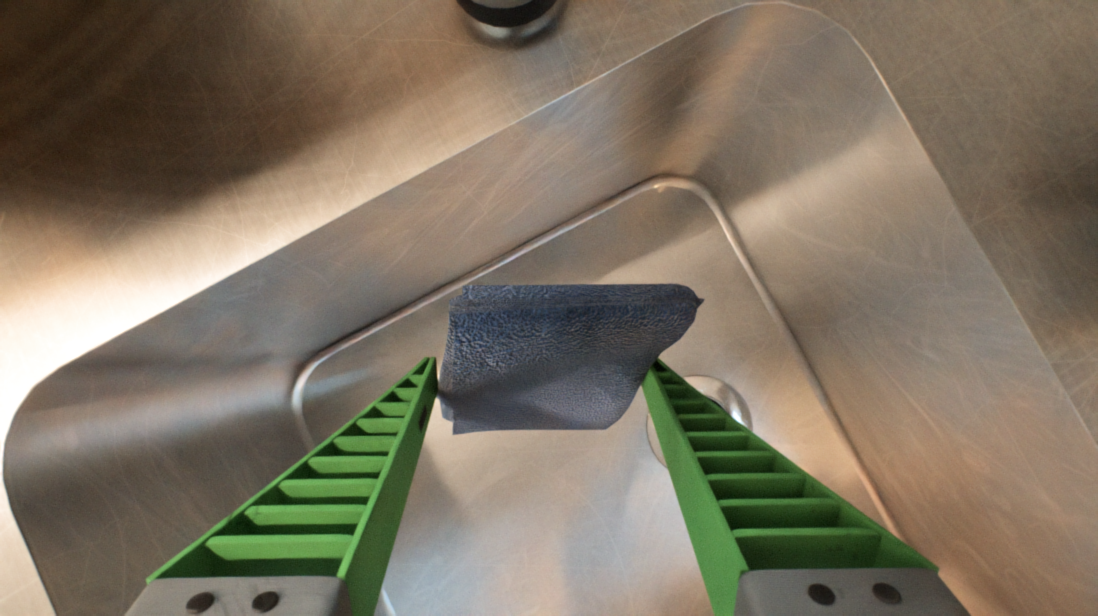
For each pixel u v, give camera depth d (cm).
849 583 10.6
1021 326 22.3
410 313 49.1
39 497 25.8
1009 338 23.3
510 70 23.8
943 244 24.2
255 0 24.7
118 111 24.9
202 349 32.2
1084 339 21.9
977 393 27.1
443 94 24.0
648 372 19.9
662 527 46.9
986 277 22.8
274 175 24.3
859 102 24.8
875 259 29.6
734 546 11.5
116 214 24.7
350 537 12.0
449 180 26.3
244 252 24.2
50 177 25.0
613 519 47.2
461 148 23.8
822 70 25.9
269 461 43.1
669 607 46.6
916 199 24.4
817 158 30.1
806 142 30.4
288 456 45.7
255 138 24.4
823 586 10.5
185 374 34.3
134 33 25.0
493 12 22.3
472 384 16.5
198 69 24.7
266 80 24.5
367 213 25.3
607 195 46.2
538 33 23.8
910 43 22.8
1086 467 22.7
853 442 45.4
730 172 41.6
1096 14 22.4
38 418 25.9
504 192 32.1
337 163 24.1
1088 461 22.5
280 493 13.8
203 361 34.4
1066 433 22.9
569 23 23.7
